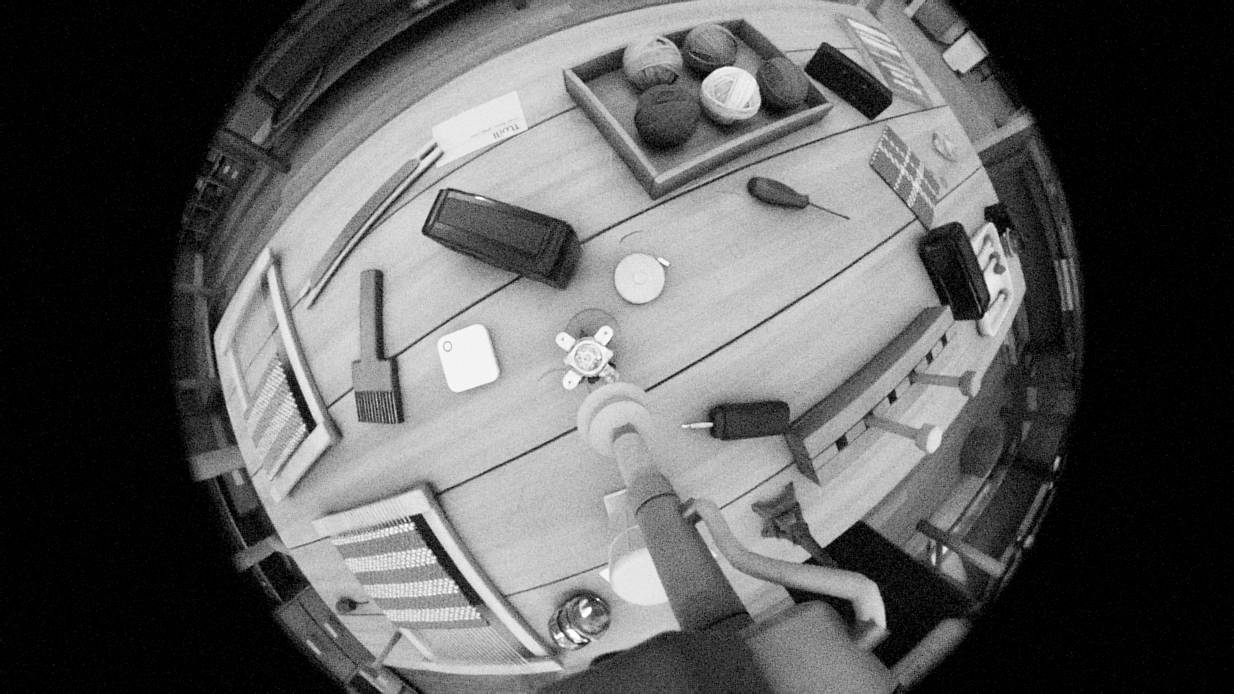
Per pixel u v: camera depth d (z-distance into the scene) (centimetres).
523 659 25.1
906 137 32.7
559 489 29.4
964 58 97.6
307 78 80.1
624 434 13.5
